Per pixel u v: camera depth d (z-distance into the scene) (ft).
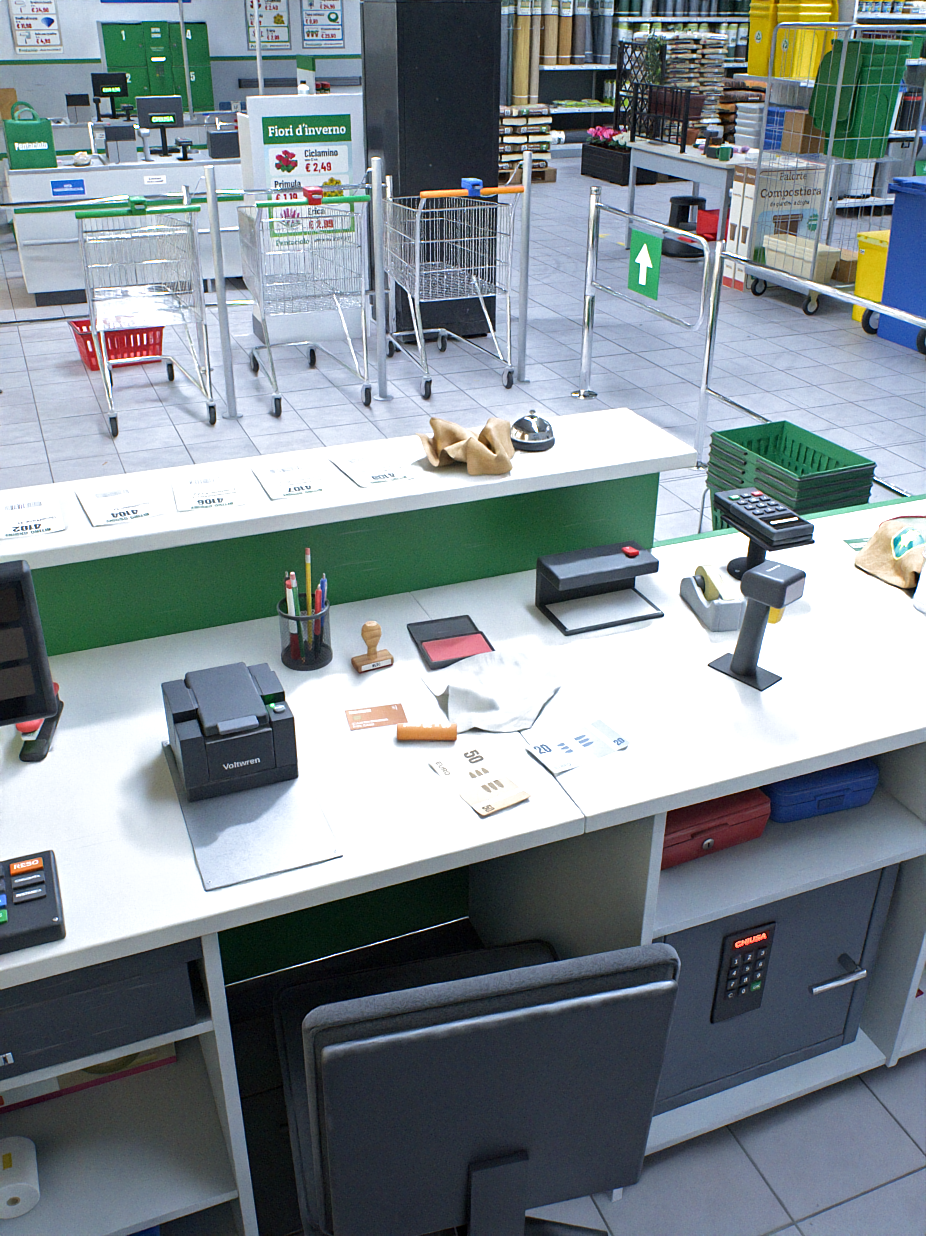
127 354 20.656
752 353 21.748
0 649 4.262
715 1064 6.577
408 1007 3.960
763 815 6.030
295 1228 6.306
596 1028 4.127
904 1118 6.943
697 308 24.837
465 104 20.377
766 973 6.308
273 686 5.020
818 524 7.522
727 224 27.366
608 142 41.040
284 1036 5.639
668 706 5.593
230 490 6.010
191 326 23.283
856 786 6.252
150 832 4.735
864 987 6.799
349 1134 4.117
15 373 20.386
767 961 6.259
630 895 5.494
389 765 5.156
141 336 20.596
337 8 43.443
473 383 19.970
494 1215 4.565
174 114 24.850
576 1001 4.053
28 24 39.885
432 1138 4.260
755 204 24.980
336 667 5.900
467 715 5.503
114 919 4.290
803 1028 6.760
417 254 18.153
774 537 6.419
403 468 6.293
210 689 4.996
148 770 5.112
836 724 5.462
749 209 25.419
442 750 5.260
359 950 7.796
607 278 27.402
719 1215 6.385
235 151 24.944
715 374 20.528
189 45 40.813
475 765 5.153
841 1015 6.856
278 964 7.597
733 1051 6.586
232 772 4.893
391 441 6.690
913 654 6.046
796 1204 6.444
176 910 4.334
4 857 4.592
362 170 21.114
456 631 6.218
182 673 5.840
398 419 18.274
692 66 39.821
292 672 5.854
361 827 4.772
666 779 5.074
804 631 6.258
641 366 20.939
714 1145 6.778
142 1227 5.110
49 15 40.000
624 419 7.057
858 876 6.267
